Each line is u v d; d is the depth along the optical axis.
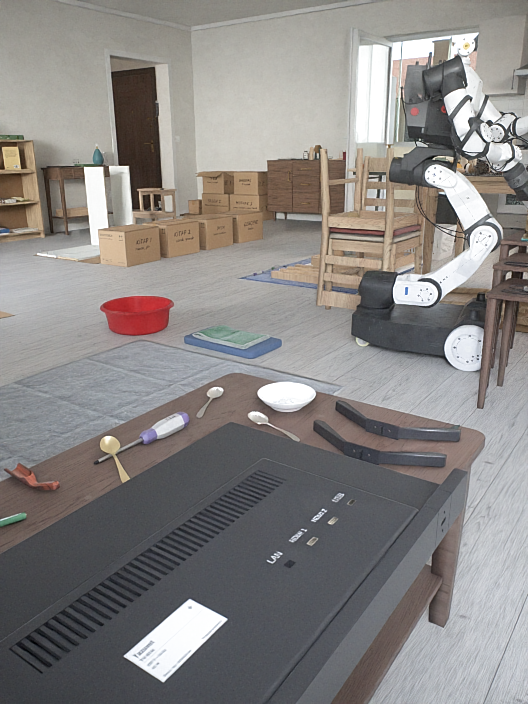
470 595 1.308
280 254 5.623
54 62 6.973
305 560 0.676
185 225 5.584
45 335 3.210
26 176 6.810
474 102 2.466
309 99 7.862
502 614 1.254
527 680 1.098
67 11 6.995
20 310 3.727
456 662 1.138
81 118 7.401
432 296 2.769
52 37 6.898
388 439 1.095
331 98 7.685
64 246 6.258
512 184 2.555
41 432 2.086
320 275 3.525
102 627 0.584
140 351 2.921
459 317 2.761
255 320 3.446
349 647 0.585
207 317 3.520
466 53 2.466
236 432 1.057
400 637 1.041
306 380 2.528
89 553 0.743
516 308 2.840
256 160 8.577
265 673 0.531
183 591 0.630
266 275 4.665
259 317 3.507
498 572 1.378
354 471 0.925
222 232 6.045
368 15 7.145
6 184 6.735
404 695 1.071
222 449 0.998
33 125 6.896
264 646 0.559
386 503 0.783
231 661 0.543
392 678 1.105
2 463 1.880
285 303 3.821
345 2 7.206
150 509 0.833
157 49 8.191
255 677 0.527
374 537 0.714
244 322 3.408
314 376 2.583
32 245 6.352
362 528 0.732
